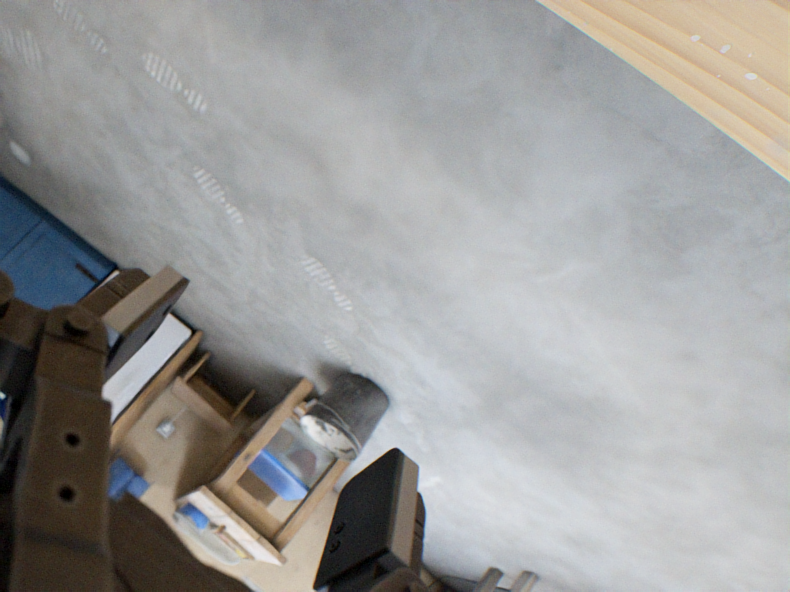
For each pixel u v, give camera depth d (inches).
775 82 6.92
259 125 55.37
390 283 59.78
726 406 38.79
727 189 28.80
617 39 8.02
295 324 83.30
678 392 41.33
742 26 6.76
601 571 69.28
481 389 61.36
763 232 28.89
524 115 34.87
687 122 27.96
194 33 51.12
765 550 45.48
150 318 4.59
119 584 2.89
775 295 30.75
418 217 49.42
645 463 49.71
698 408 40.89
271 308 84.99
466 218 45.33
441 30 34.56
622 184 33.29
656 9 7.35
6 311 3.98
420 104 40.22
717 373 37.51
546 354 49.77
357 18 38.29
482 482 76.37
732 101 7.47
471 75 35.49
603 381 46.70
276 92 50.06
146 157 76.15
